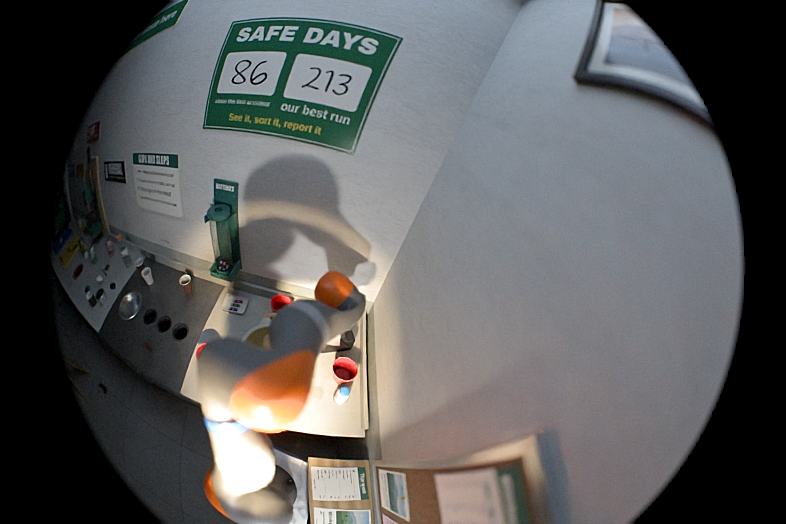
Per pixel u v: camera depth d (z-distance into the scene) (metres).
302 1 0.225
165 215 0.585
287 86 0.429
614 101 0.117
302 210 0.715
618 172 0.140
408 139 0.597
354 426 0.681
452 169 0.572
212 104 0.384
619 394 0.100
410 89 0.490
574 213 0.208
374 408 0.702
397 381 0.586
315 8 0.258
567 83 0.191
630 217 0.129
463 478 0.216
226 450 0.190
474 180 0.454
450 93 0.500
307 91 0.454
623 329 0.123
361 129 0.559
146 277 0.563
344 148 0.592
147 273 0.594
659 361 0.070
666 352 0.065
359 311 0.592
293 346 0.331
